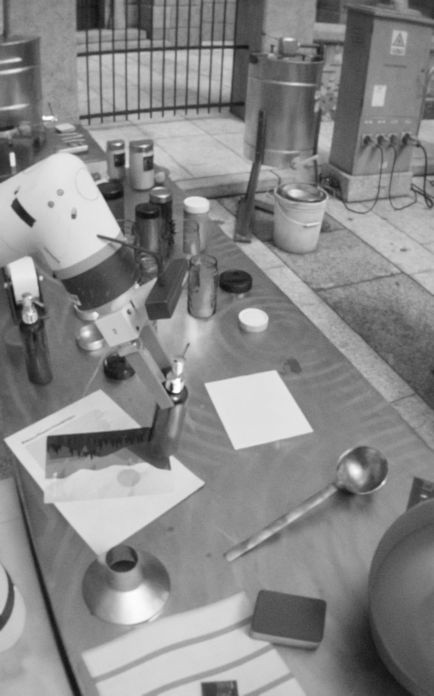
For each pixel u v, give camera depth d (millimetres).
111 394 1057
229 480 908
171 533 820
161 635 682
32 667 711
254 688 629
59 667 717
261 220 3668
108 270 700
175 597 734
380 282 3114
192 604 727
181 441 972
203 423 1009
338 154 3969
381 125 3737
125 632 686
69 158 657
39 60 2338
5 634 568
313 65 2878
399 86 3601
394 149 3670
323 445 978
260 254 3292
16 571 843
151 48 4511
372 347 2632
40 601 804
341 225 3687
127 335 746
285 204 3152
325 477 920
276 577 767
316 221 3215
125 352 759
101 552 784
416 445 983
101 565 742
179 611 717
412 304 2948
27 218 661
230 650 672
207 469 924
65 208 654
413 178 4551
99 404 1032
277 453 959
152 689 621
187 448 959
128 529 820
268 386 1095
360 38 3391
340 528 838
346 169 3927
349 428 1013
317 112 3131
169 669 646
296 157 3183
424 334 2732
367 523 846
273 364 1151
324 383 1110
